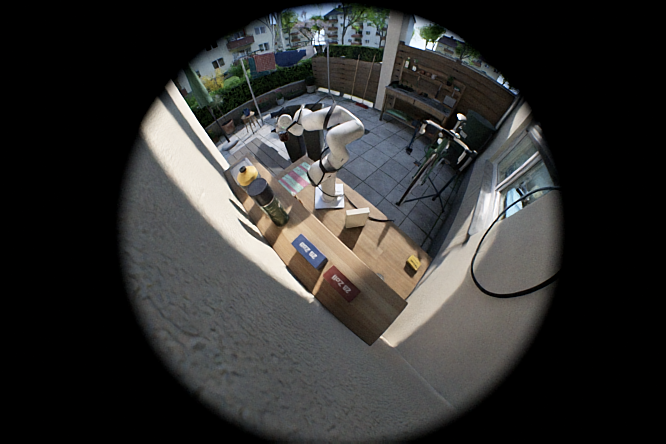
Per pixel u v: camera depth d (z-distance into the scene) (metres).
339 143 0.465
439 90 1.634
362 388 0.110
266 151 1.480
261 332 0.094
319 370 0.102
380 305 0.391
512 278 0.327
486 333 0.289
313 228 0.478
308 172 0.714
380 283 0.416
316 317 0.254
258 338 0.085
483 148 1.792
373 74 2.262
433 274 1.085
